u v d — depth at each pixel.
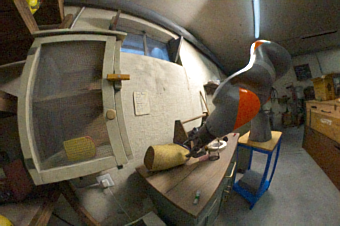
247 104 0.193
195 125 0.942
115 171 0.382
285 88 1.317
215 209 0.292
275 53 0.158
